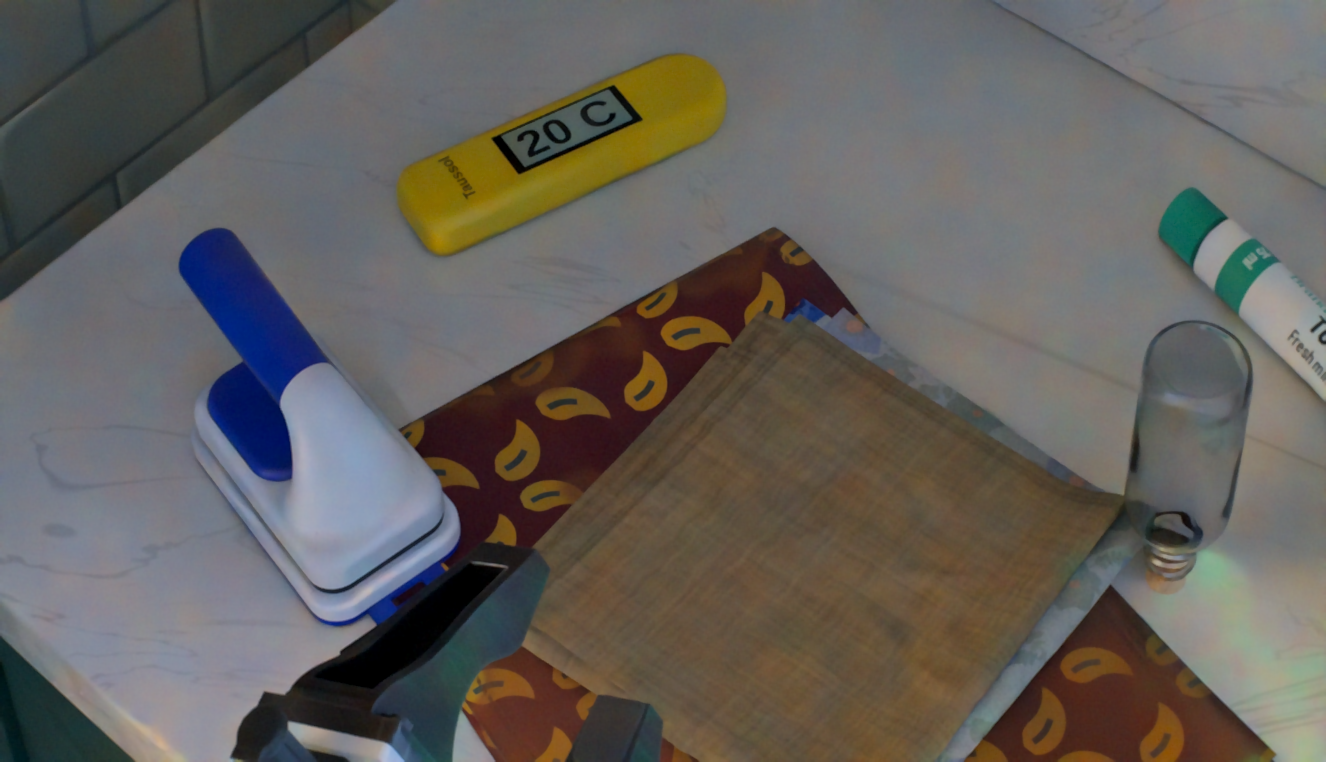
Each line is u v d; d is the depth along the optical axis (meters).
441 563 0.969
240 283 0.962
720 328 1.045
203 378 1.037
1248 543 0.972
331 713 0.617
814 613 0.940
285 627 0.953
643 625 0.937
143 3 1.451
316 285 1.071
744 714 0.910
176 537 0.982
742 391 1.012
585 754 0.709
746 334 1.038
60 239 1.478
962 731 0.905
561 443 1.008
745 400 1.009
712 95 1.116
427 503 0.952
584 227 1.091
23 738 1.092
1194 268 1.050
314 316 1.059
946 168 1.111
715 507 0.974
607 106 1.110
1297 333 1.018
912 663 0.924
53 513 0.991
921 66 1.156
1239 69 1.098
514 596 0.658
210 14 1.499
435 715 0.631
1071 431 1.011
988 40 1.167
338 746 0.609
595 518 0.971
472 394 1.027
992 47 1.164
